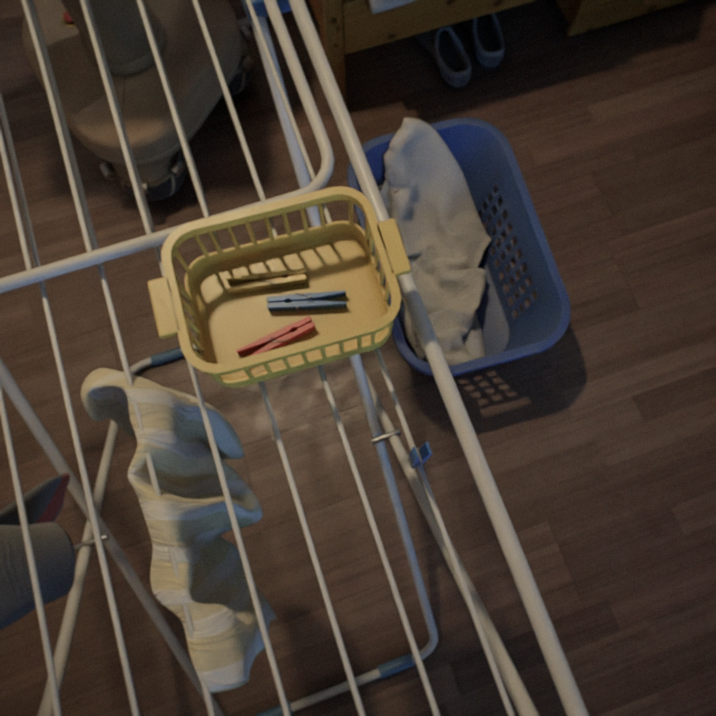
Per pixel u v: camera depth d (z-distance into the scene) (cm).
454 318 145.9
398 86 171.2
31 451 141.8
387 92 170.6
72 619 81.6
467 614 133.7
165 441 54.9
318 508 139.3
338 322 56.4
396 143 136.8
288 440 143.4
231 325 56.2
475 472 53.2
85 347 148.9
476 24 176.0
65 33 142.4
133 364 147.9
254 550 136.6
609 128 168.5
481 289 146.6
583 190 163.1
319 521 138.5
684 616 134.4
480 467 53.1
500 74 172.9
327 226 57.2
